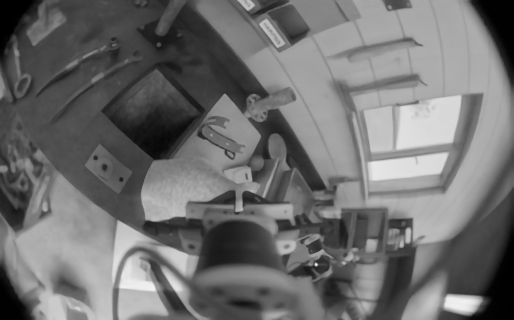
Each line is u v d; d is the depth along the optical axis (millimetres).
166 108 595
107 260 670
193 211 121
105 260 657
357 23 269
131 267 523
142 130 567
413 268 1223
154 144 688
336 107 563
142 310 703
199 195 236
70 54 151
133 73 328
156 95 541
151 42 352
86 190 227
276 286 50
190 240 97
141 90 433
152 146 678
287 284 54
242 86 652
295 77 536
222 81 583
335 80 473
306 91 567
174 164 327
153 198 309
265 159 730
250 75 589
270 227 105
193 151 471
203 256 68
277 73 551
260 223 99
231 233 81
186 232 110
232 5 358
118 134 305
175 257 725
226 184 211
